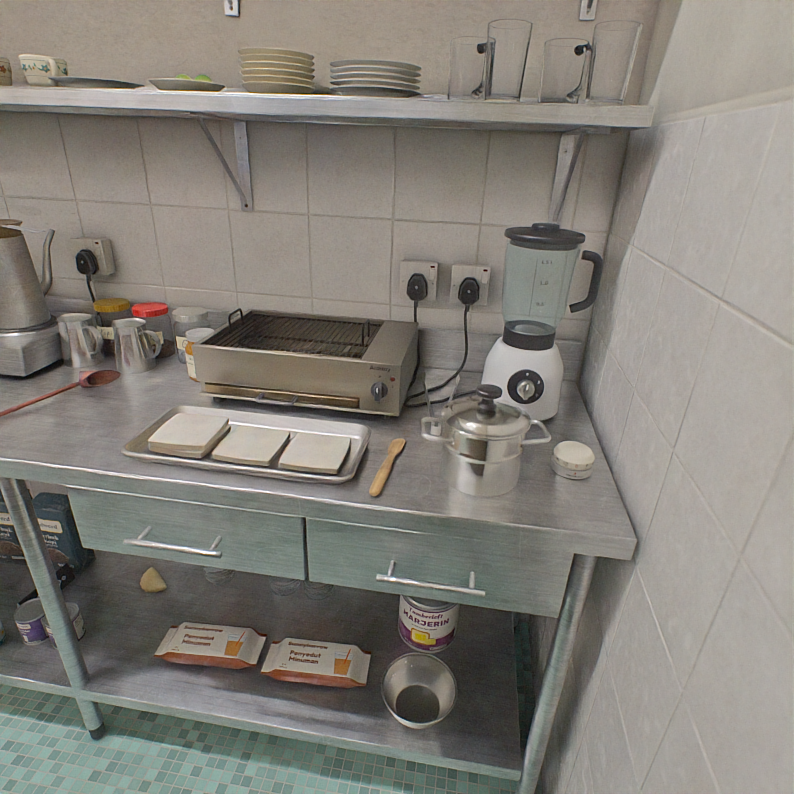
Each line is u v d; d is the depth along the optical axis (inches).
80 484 33.85
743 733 18.21
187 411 39.70
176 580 58.40
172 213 49.40
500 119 32.99
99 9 43.18
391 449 36.42
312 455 34.54
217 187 47.71
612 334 40.17
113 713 52.40
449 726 44.72
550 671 36.55
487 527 30.32
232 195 47.81
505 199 44.41
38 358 45.89
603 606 35.30
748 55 23.37
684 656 23.09
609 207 43.45
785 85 20.15
